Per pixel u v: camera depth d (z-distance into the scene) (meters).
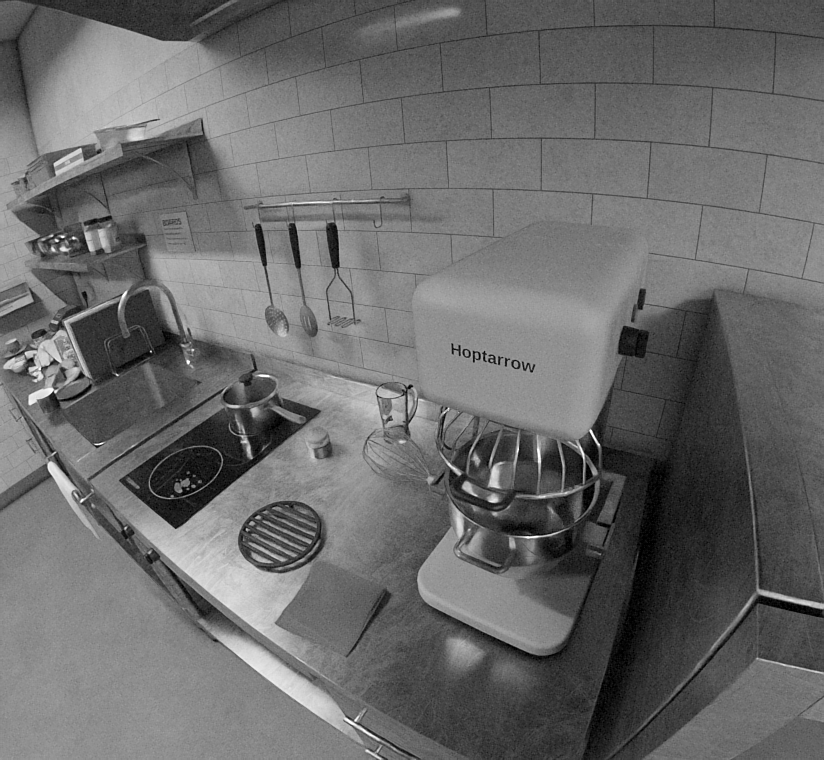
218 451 1.106
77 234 1.996
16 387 1.568
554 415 0.387
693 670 0.267
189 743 1.098
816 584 0.199
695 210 0.646
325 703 1.111
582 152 0.701
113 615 1.526
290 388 1.384
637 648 0.528
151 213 1.487
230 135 1.098
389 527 0.862
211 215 1.299
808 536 0.231
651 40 0.547
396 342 1.145
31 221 1.990
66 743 1.009
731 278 0.662
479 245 0.896
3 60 1.534
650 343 0.800
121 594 1.626
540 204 0.789
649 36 0.546
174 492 0.968
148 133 1.284
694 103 0.564
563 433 0.394
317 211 1.072
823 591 0.194
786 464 0.295
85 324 1.457
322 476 1.009
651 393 0.845
